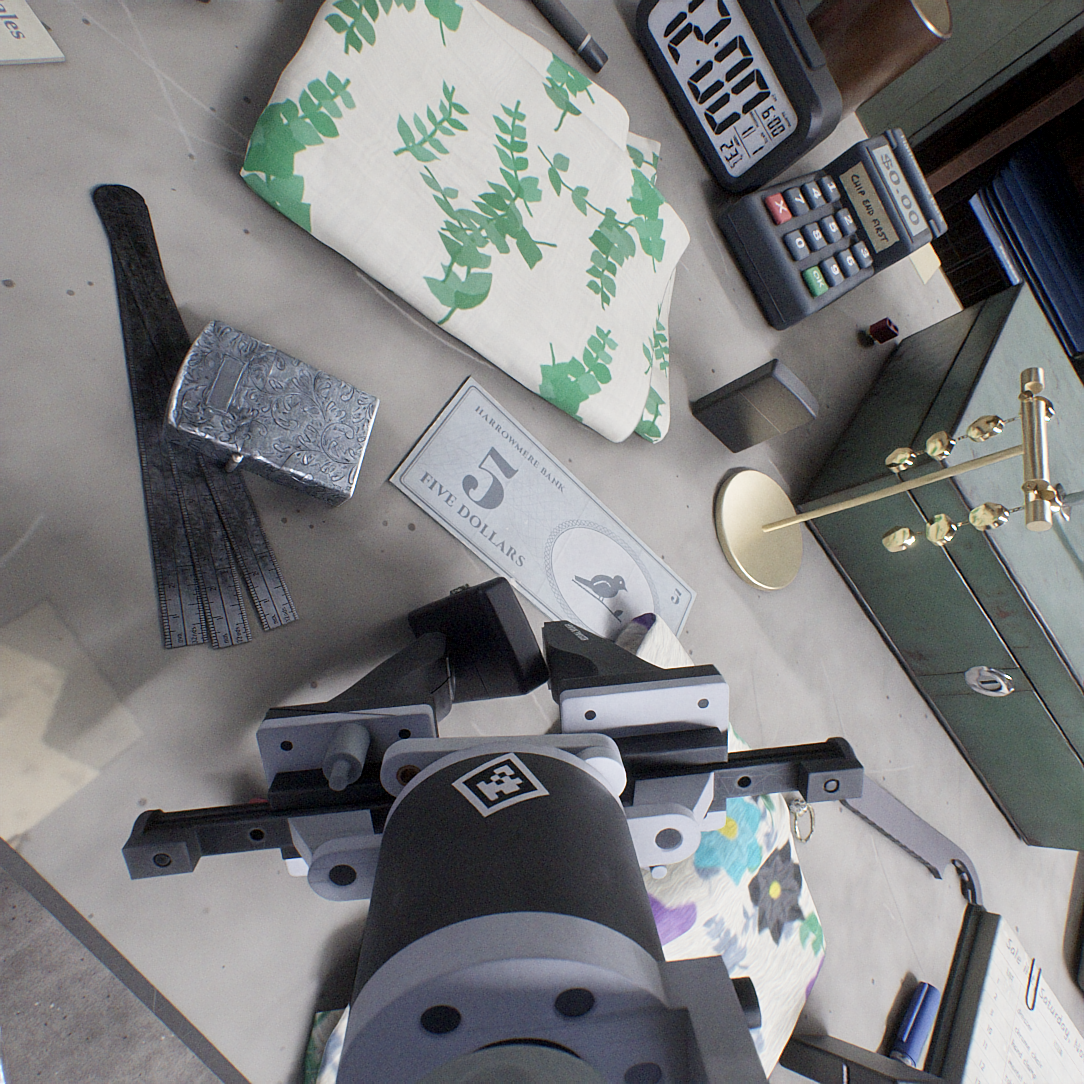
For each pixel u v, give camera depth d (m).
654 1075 0.112
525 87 0.343
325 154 0.262
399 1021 0.103
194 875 0.207
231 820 0.168
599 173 0.365
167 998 0.197
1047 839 0.471
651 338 0.367
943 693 0.446
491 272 0.298
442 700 0.230
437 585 0.276
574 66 0.405
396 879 0.126
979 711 0.439
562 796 0.137
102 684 0.206
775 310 0.448
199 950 0.204
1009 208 1.515
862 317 0.540
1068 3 1.383
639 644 0.322
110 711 0.205
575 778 0.145
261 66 0.286
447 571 0.280
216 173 0.263
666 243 0.394
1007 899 0.461
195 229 0.254
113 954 0.193
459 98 0.321
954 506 0.367
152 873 0.164
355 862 0.154
